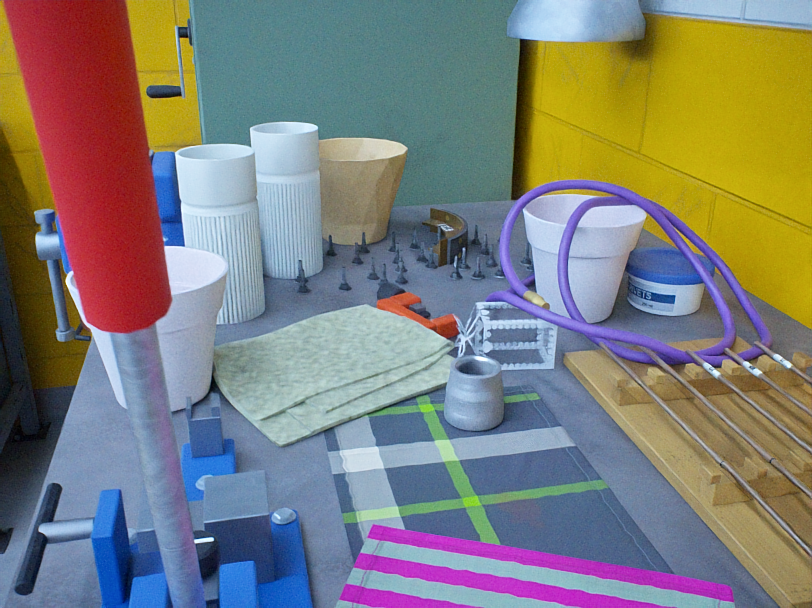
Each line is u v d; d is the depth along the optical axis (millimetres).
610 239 806
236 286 846
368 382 720
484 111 1545
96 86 181
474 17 1473
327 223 1101
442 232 1113
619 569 507
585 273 830
